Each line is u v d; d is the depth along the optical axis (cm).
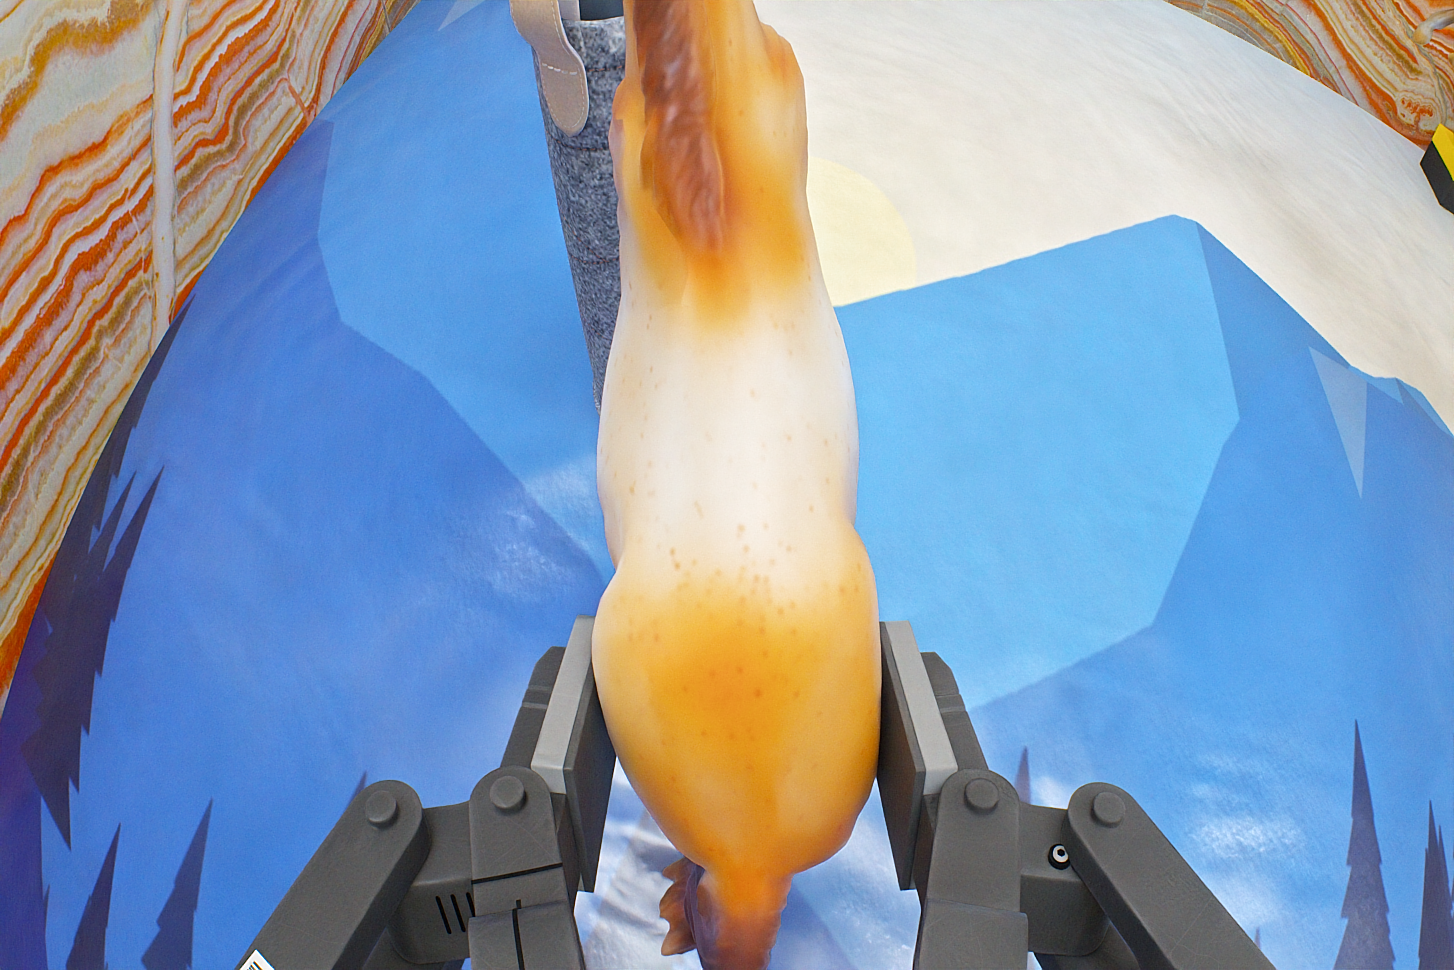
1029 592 28.7
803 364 10.9
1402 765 24.7
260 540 24.1
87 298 21.3
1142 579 29.5
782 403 10.5
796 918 21.0
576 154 20.1
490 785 7.7
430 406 29.6
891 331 35.5
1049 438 33.1
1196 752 25.3
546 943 5.5
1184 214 44.8
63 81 16.6
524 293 33.9
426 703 22.6
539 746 8.6
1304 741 25.6
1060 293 38.6
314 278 32.6
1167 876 7.2
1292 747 25.4
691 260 10.2
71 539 20.1
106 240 22.4
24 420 16.6
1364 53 60.2
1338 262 45.7
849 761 10.3
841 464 11.1
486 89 43.2
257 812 18.1
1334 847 22.8
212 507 24.2
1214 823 23.6
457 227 35.9
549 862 6.9
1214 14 64.7
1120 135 48.7
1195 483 32.7
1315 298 42.6
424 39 46.6
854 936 20.9
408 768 21.1
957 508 30.5
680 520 9.7
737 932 10.3
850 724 10.1
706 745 9.3
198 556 22.7
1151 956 6.4
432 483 27.6
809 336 11.2
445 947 6.8
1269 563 30.6
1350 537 31.9
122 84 21.4
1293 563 30.7
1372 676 27.4
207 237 31.6
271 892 16.7
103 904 12.3
